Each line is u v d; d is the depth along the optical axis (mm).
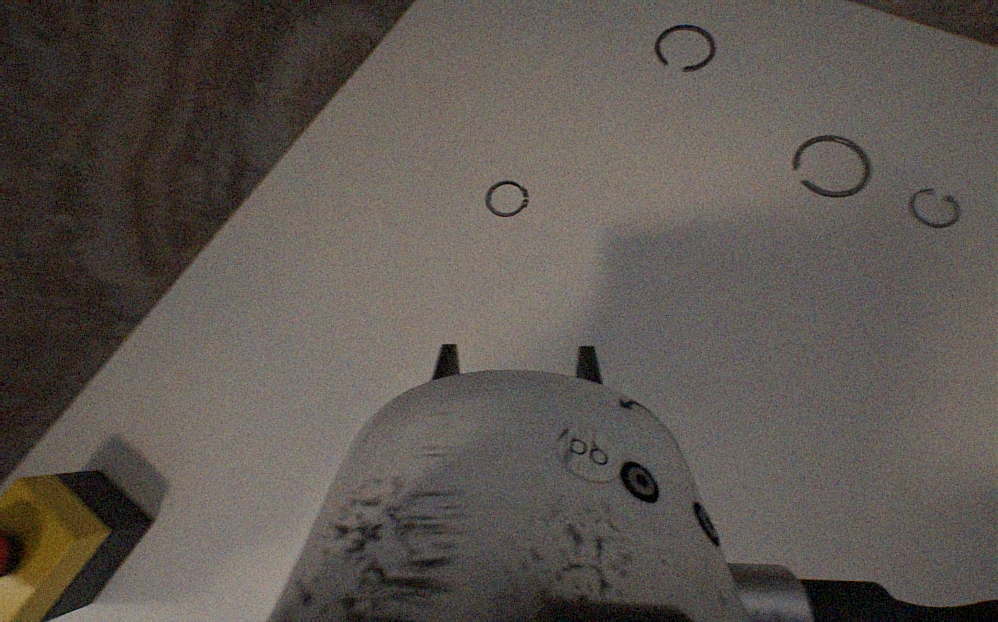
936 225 309
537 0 411
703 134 351
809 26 372
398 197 362
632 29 390
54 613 267
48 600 257
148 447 320
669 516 60
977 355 283
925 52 353
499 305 326
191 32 279
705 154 346
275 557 289
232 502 302
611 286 321
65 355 315
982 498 260
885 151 331
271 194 376
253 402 322
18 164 241
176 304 353
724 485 276
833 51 362
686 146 350
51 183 258
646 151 352
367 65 408
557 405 72
